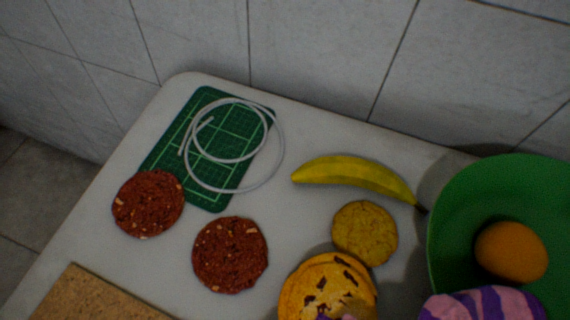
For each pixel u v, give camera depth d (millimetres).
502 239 343
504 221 359
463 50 372
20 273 1060
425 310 269
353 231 383
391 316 355
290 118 488
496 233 350
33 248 1102
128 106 791
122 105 799
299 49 462
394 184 407
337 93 501
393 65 424
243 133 471
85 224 404
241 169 441
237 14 453
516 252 333
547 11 309
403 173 444
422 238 399
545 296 361
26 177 1236
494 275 349
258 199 423
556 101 377
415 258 387
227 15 461
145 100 737
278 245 394
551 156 441
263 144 465
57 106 960
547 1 303
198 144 454
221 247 384
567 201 364
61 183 1225
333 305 323
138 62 631
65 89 848
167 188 419
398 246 394
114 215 403
